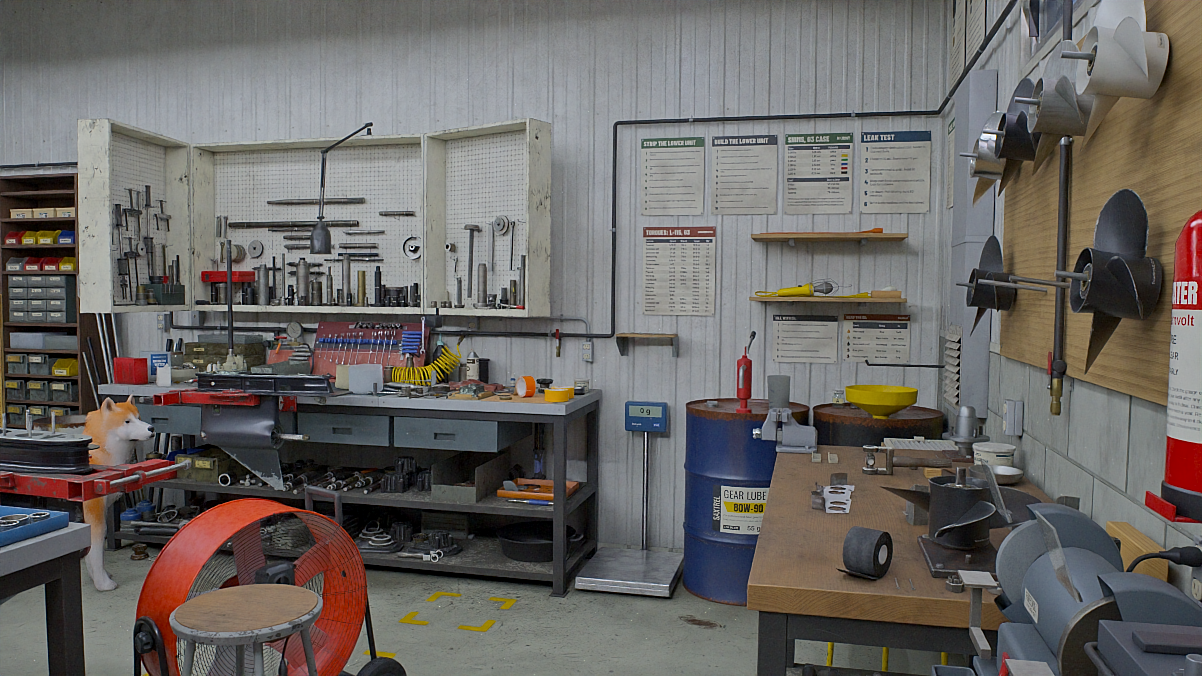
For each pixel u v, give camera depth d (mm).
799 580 1518
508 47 4667
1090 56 1499
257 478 4620
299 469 4874
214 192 5100
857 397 3716
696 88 4450
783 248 4390
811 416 4402
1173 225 1428
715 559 3943
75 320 5182
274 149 4991
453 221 4665
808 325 4372
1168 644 712
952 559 1590
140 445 5367
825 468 2522
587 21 4564
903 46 4204
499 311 4307
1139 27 1342
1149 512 1559
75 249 5047
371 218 4869
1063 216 2023
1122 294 1465
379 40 4847
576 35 4582
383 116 4862
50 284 5127
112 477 2160
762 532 1829
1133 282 1362
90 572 4083
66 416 4923
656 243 4531
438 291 4677
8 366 5217
